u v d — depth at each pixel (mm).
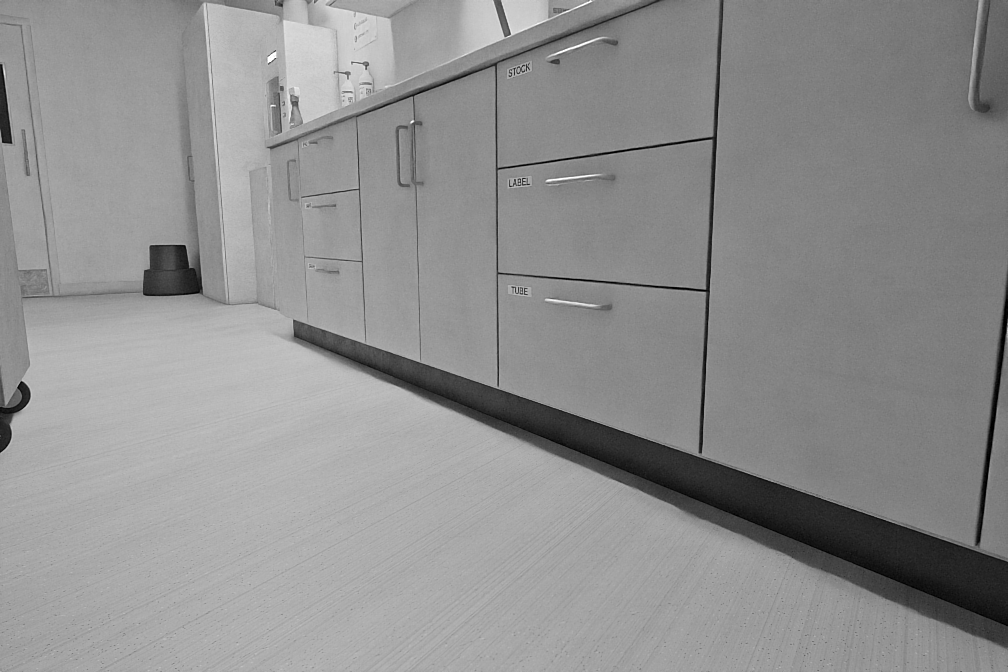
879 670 722
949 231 758
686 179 1058
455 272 1687
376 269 2091
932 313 782
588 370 1300
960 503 777
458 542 1026
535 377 1448
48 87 4935
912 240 792
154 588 898
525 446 1483
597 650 760
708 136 1016
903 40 778
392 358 2199
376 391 2006
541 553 990
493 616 828
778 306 946
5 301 1529
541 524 1088
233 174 4358
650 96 1102
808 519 1005
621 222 1186
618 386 1235
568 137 1281
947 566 850
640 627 803
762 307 968
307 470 1342
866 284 841
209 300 4771
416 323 1898
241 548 1011
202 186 4699
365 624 813
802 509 1012
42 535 1059
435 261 1768
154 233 5472
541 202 1370
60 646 773
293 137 2581
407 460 1397
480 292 1599
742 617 823
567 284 1327
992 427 751
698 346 1071
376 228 2060
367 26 3316
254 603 861
